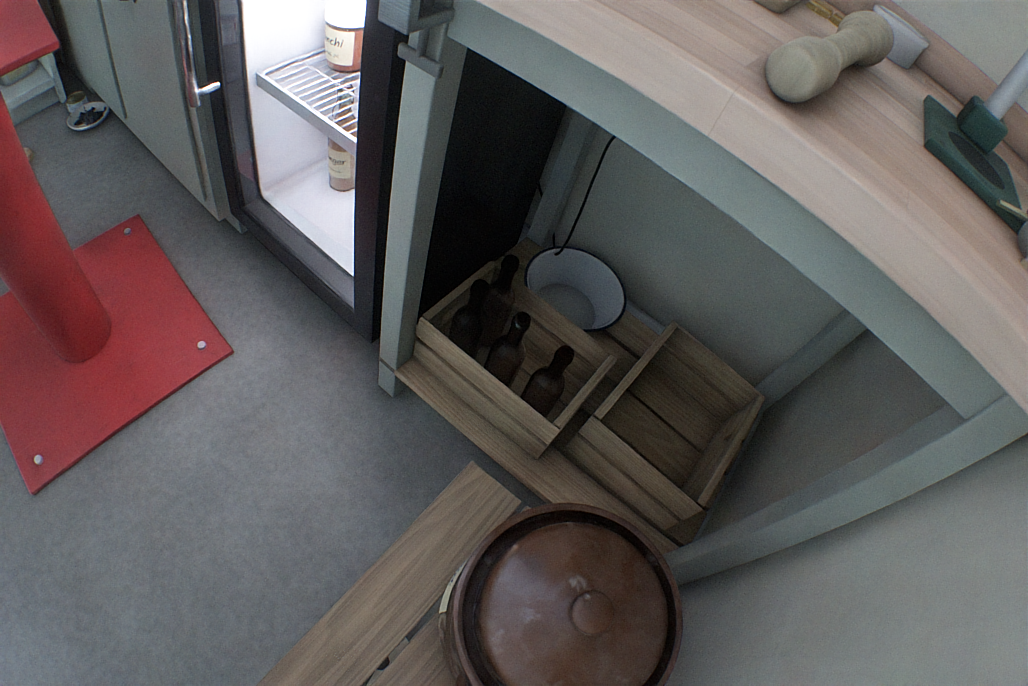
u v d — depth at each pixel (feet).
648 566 1.584
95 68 3.646
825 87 1.024
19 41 1.414
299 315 3.739
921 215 0.984
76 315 2.762
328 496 3.120
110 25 2.910
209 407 3.200
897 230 0.958
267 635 2.584
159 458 2.927
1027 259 1.073
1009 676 0.710
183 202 4.013
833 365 3.171
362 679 1.929
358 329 3.336
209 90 2.577
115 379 3.054
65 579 2.346
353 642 2.004
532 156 3.446
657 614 1.496
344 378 3.571
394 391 3.513
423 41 1.532
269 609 2.666
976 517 1.159
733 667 1.775
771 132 1.019
